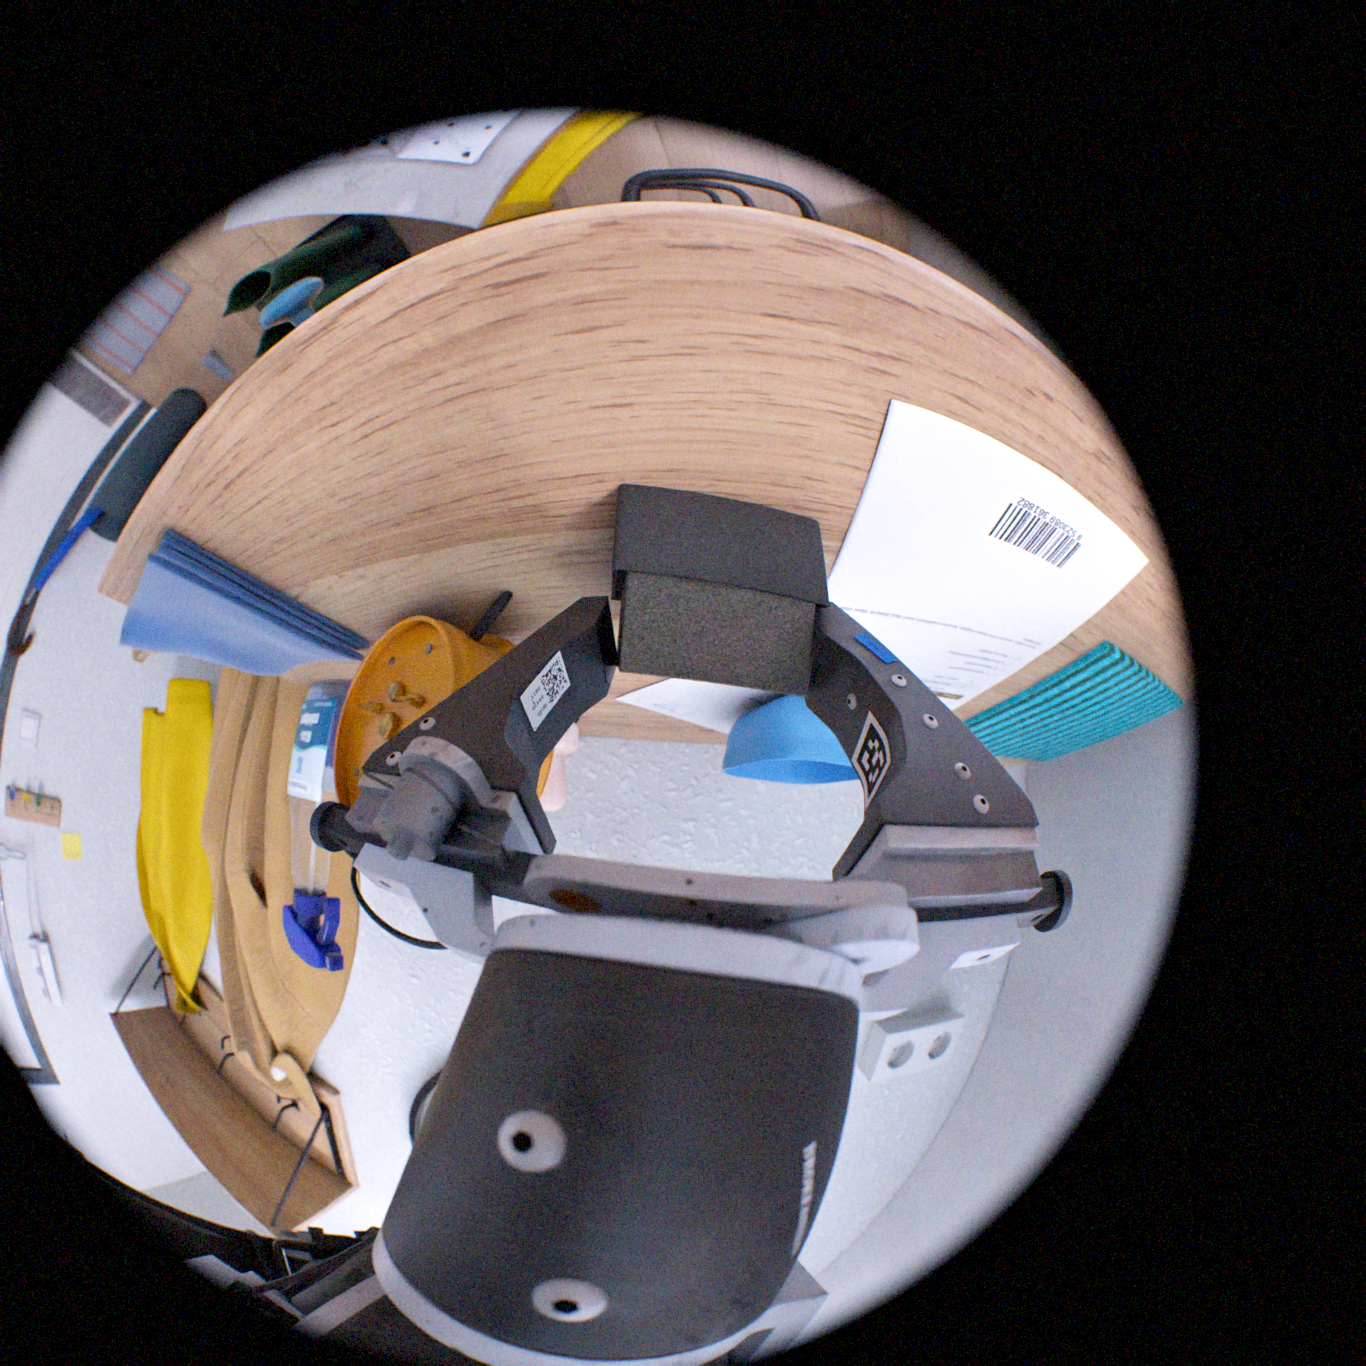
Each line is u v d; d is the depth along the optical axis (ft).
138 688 2.187
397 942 1.472
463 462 0.289
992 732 0.608
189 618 0.507
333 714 0.973
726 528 0.293
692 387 0.189
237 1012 1.221
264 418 0.192
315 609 0.588
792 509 0.283
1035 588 0.192
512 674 0.316
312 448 0.246
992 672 0.399
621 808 1.353
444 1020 1.352
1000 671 0.384
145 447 1.161
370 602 0.566
